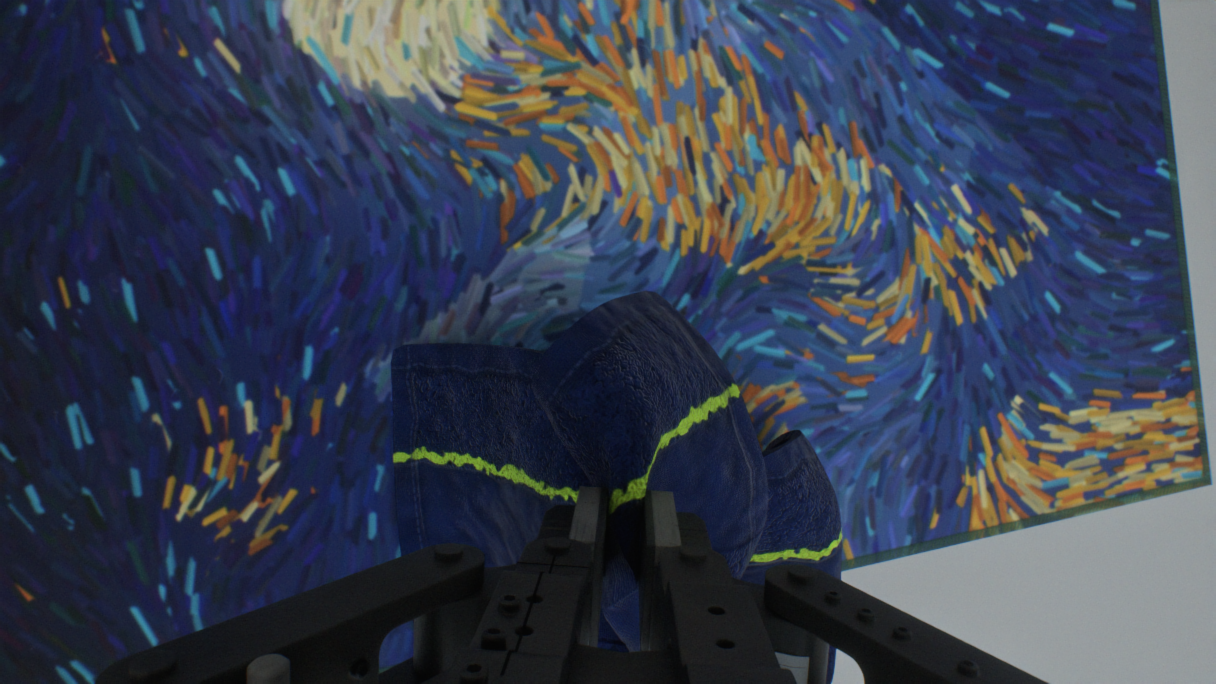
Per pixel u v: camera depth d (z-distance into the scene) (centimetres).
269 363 25.8
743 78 27.1
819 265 28.0
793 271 27.9
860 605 12.3
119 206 24.9
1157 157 29.4
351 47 25.4
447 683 8.2
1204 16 29.5
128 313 25.1
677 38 26.8
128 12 24.5
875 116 27.9
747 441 21.7
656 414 18.0
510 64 26.1
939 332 28.8
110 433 25.3
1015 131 28.6
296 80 25.3
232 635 10.3
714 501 20.6
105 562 25.6
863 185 28.0
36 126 24.4
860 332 28.4
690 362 20.7
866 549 29.0
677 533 15.2
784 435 26.8
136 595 25.8
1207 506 31.0
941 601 29.8
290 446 26.1
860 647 11.4
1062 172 28.9
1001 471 29.5
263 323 25.7
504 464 23.2
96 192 24.7
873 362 28.5
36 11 24.2
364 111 25.6
